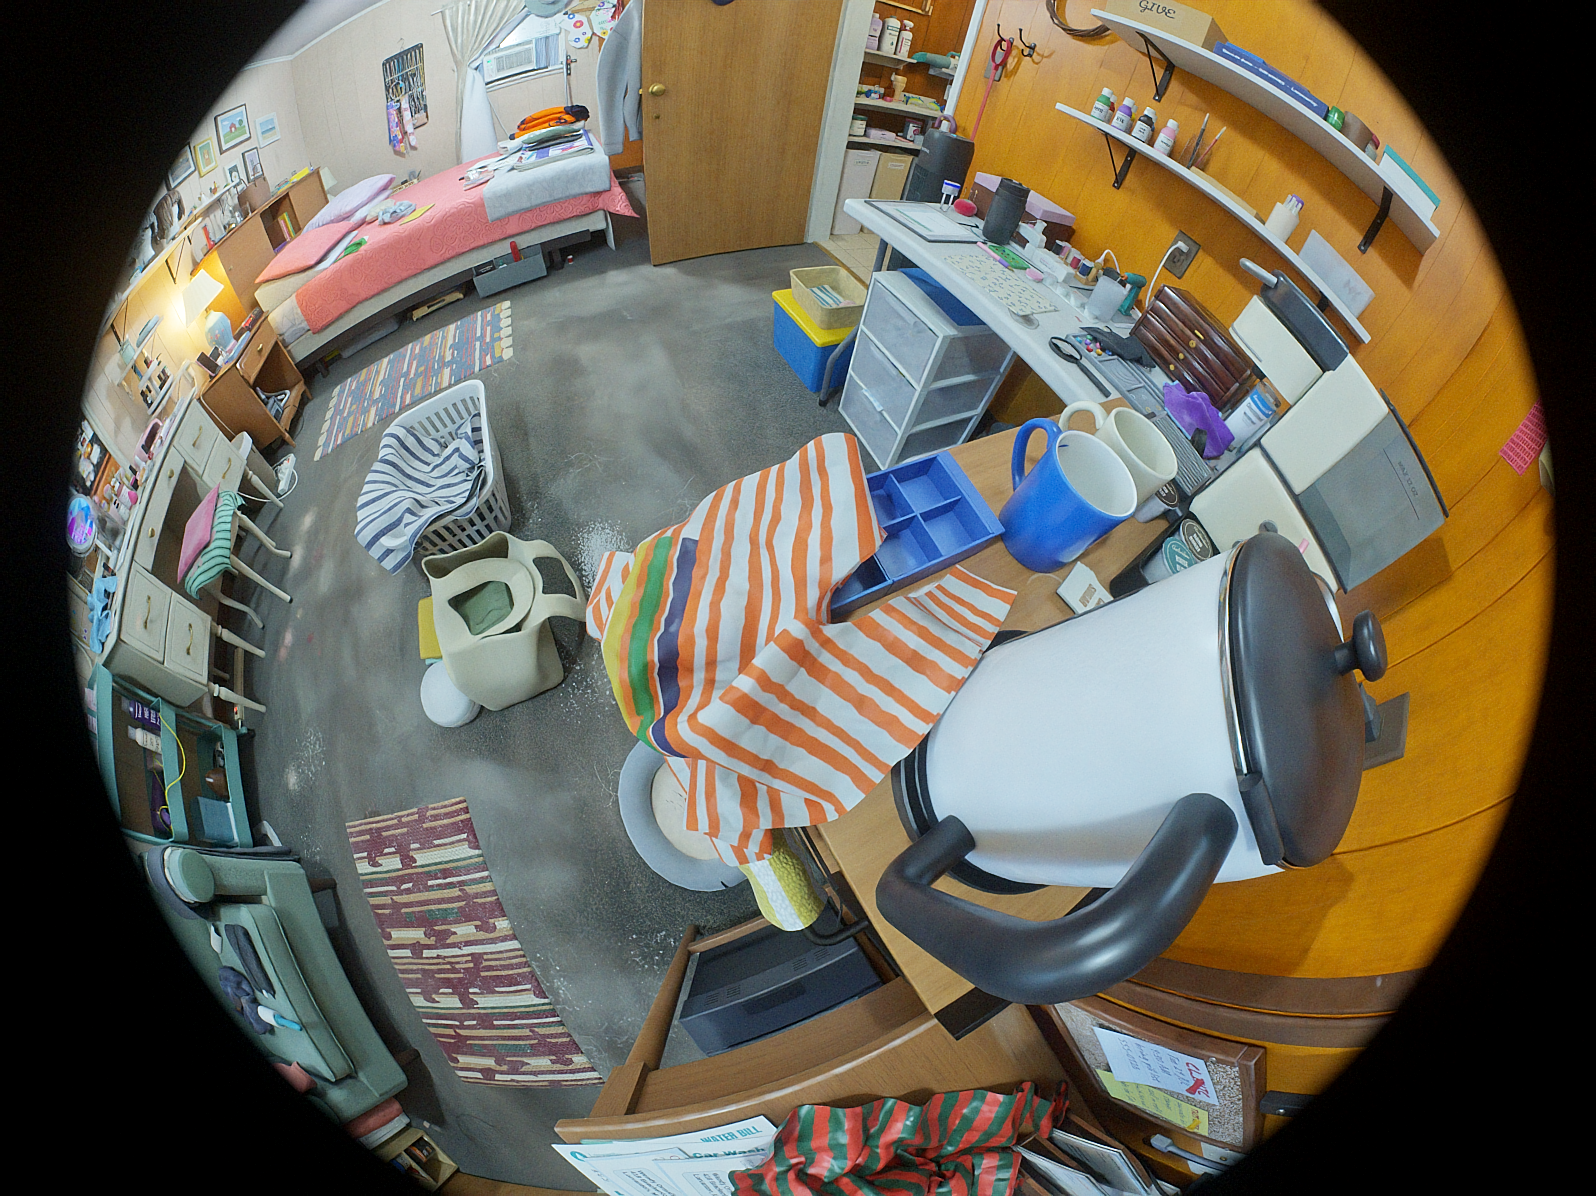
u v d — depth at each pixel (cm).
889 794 24.7
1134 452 35.1
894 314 146.2
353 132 93.4
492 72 129.8
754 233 197.6
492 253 151.9
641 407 141.1
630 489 125.1
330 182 105.5
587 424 135.0
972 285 69.9
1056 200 89.5
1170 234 66.7
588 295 172.8
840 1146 11.4
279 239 79.5
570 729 91.5
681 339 161.2
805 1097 16.1
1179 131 46.9
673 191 157.6
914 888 13.6
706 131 136.8
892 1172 9.4
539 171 131.6
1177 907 5.4
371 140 111.8
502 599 88.2
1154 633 11.4
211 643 56.4
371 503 80.2
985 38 68.1
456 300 167.9
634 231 211.1
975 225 90.8
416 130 133.7
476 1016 46.0
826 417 149.0
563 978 60.5
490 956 57.8
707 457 134.2
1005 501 37.1
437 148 159.3
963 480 33.7
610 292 174.9
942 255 75.1
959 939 8.8
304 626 83.0
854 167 190.5
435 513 82.1
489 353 147.8
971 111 92.3
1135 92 48.5
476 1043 40.5
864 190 207.1
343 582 93.8
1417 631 11.4
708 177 158.6
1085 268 82.5
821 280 143.8
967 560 33.5
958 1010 16.6
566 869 75.2
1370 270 23.9
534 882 71.7
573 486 123.0
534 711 91.7
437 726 83.7
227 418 69.6
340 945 39.2
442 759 80.1
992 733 17.8
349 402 127.6
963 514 33.9
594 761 89.1
